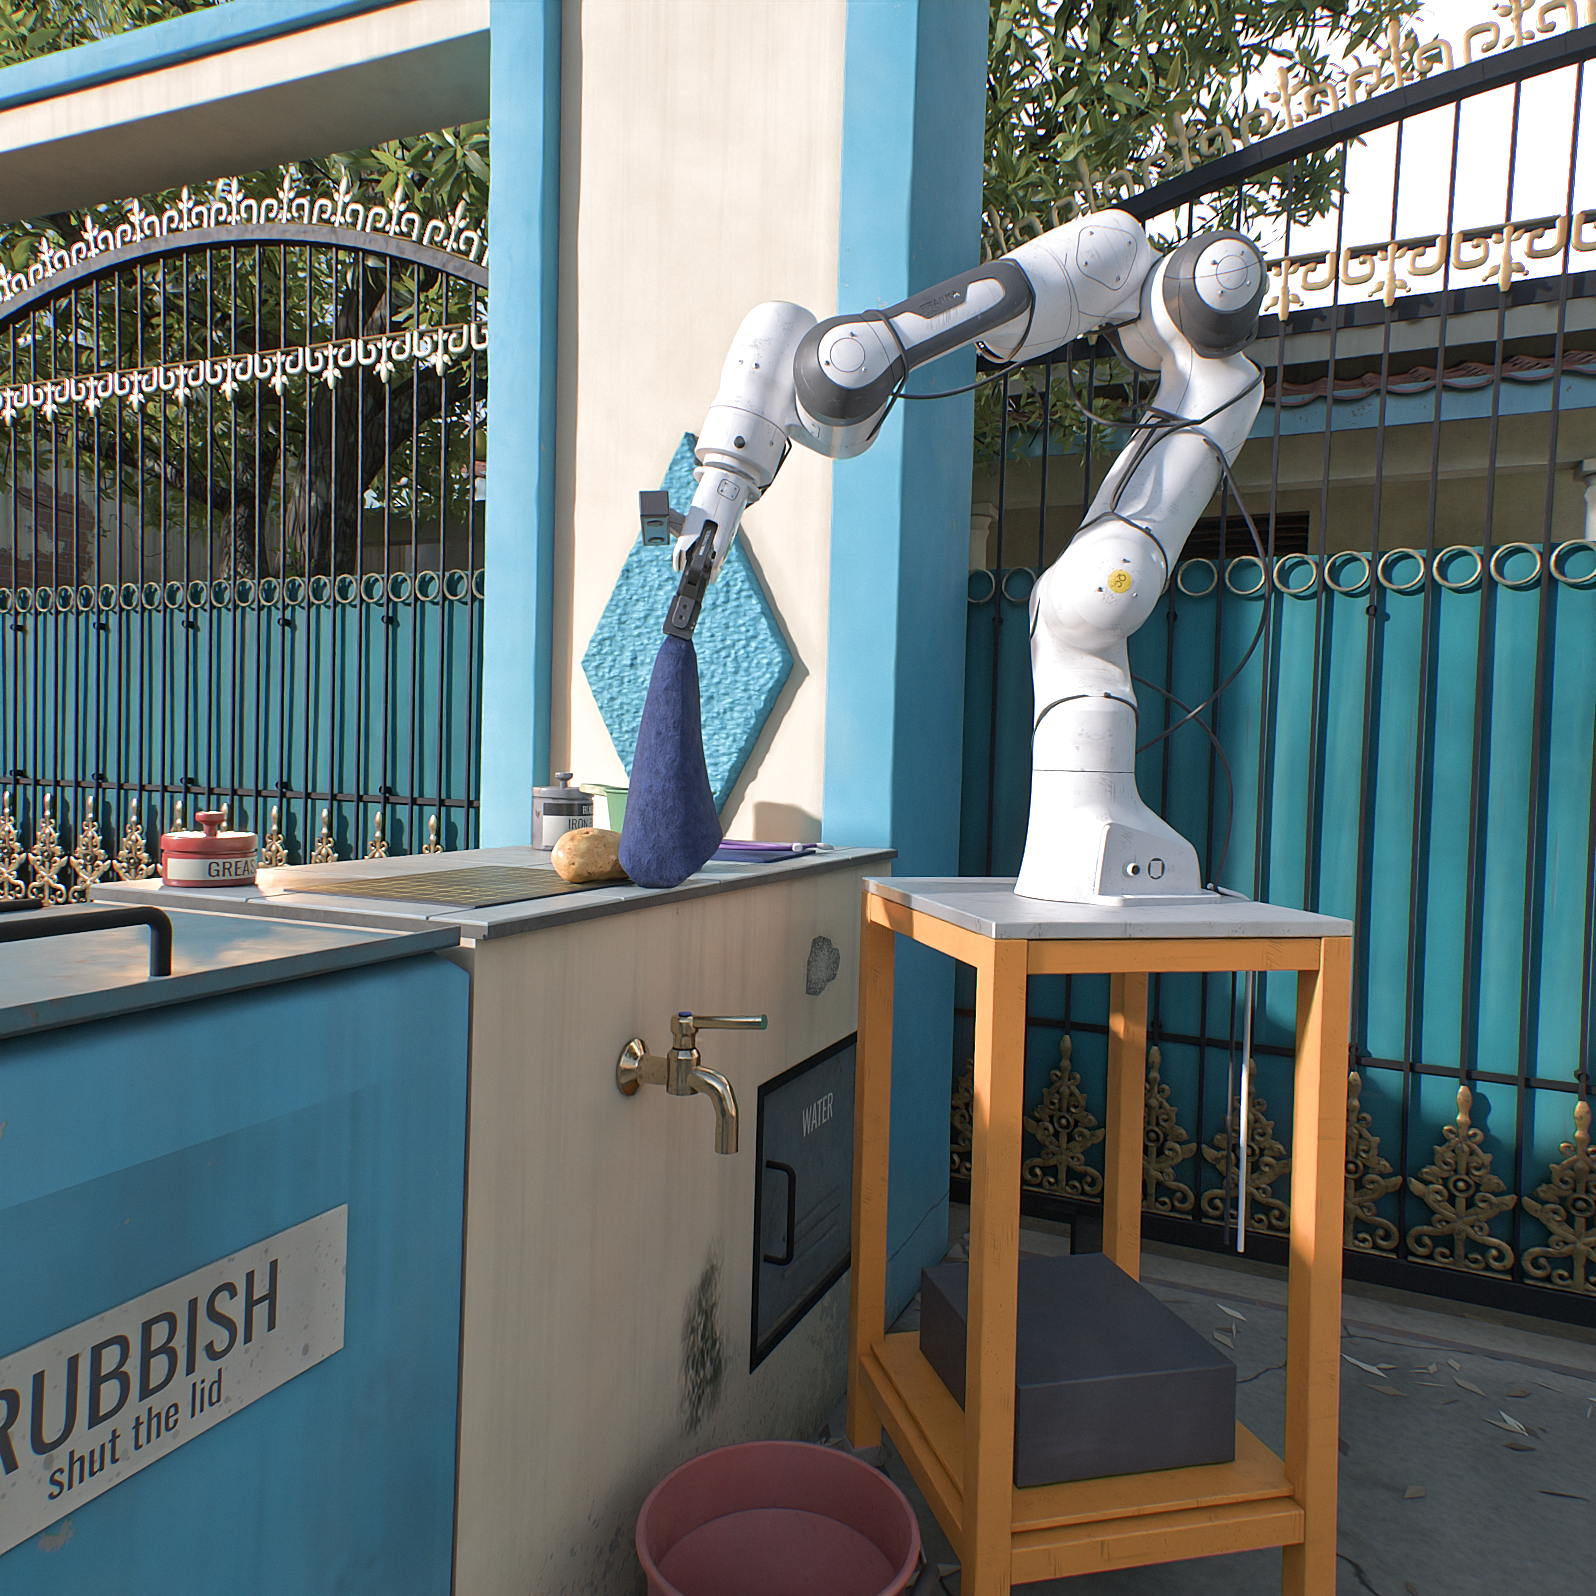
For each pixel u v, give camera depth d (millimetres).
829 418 1158
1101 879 1239
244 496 5271
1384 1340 1970
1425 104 1947
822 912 1600
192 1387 712
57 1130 632
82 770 2964
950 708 2130
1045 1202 2210
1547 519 1888
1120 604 1182
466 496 6441
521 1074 996
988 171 3735
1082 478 5907
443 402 2473
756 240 1992
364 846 2602
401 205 2509
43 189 2968
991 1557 1094
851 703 1882
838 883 1651
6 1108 607
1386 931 2001
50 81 2685
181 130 2653
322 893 1078
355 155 3205
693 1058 1121
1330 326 2031
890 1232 1924
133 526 7792
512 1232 994
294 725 2681
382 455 4785
